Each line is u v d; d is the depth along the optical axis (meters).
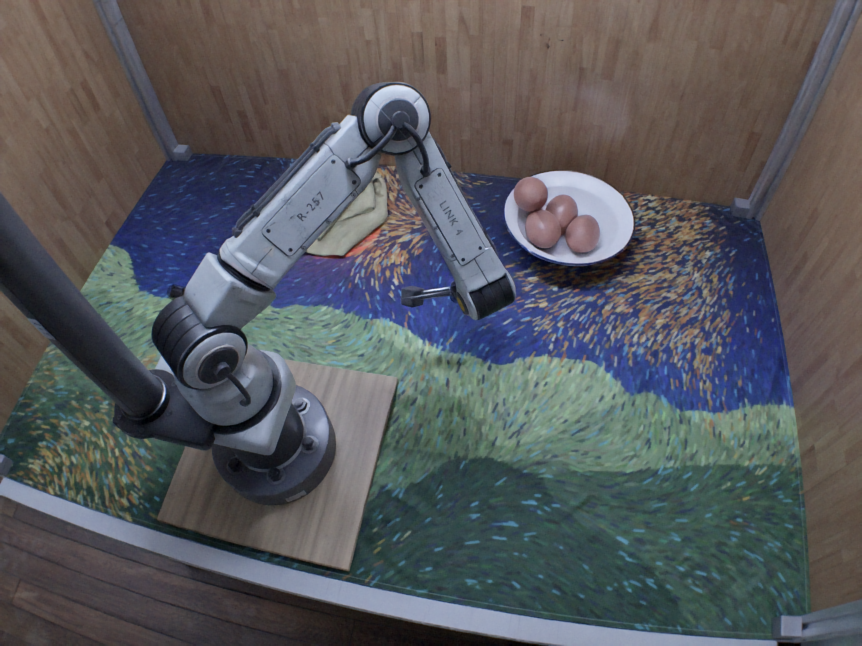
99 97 0.948
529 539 0.707
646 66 0.839
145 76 1.028
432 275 0.964
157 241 1.050
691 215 1.021
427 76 0.943
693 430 0.779
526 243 0.923
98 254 1.027
